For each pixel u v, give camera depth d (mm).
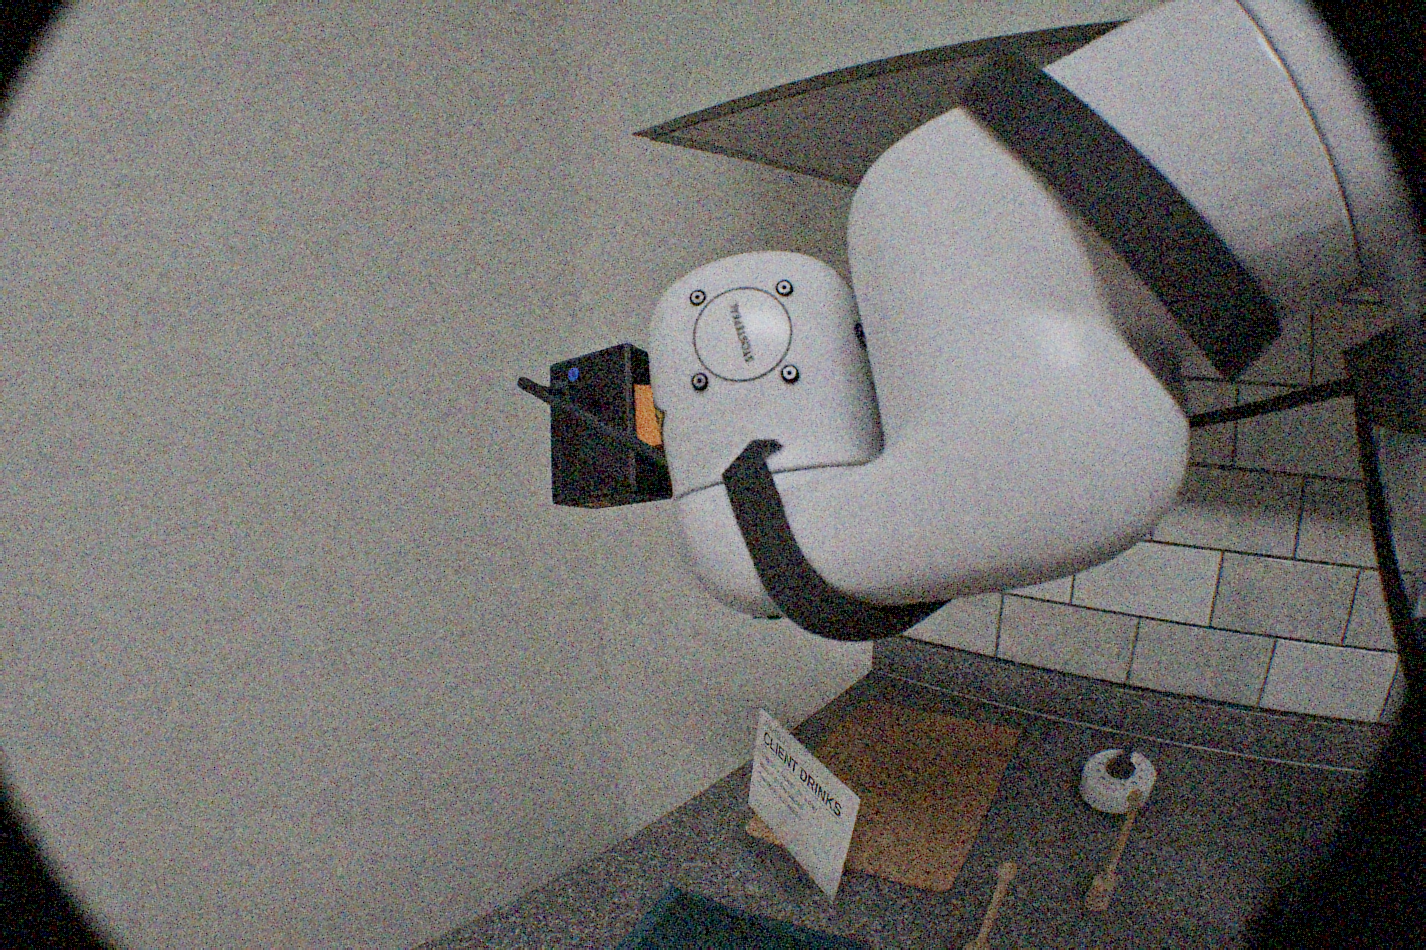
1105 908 334
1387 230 70
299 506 778
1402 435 76
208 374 676
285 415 756
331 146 751
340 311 797
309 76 707
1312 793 347
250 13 621
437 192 874
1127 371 119
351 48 740
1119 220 106
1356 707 353
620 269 984
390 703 879
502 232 958
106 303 566
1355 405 105
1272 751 416
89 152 511
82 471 560
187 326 649
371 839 848
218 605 698
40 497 517
